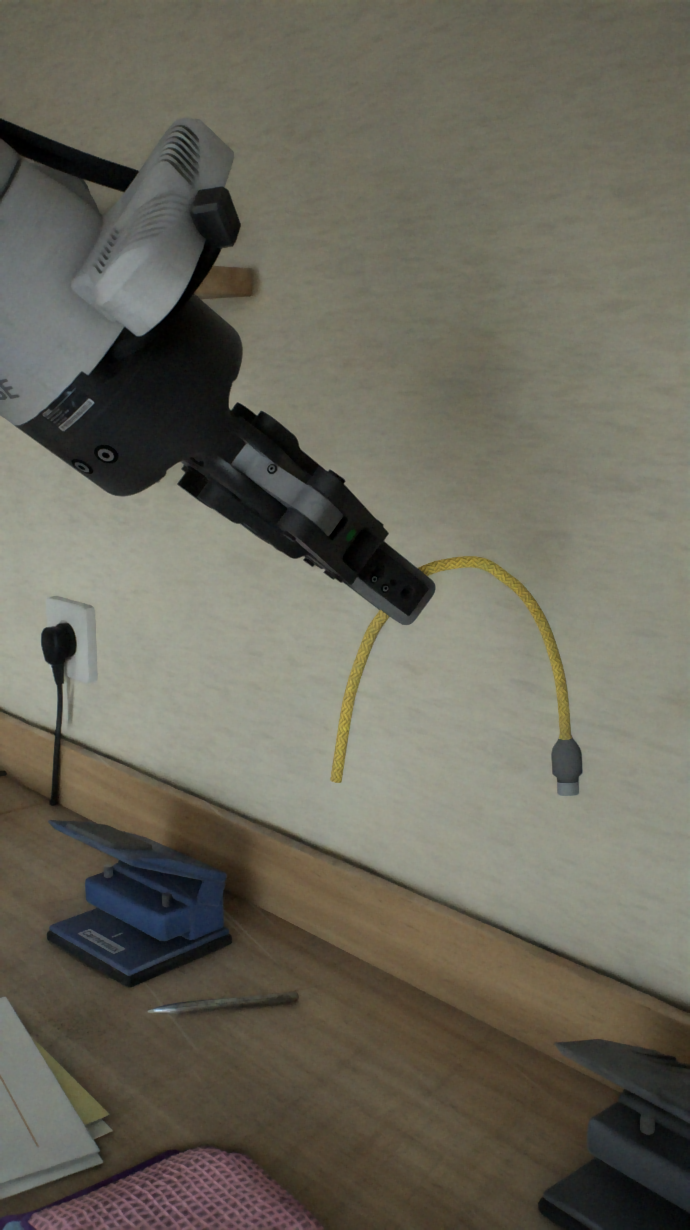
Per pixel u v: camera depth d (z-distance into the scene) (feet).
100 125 3.734
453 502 2.880
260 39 3.153
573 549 2.643
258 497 1.397
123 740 4.131
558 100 2.515
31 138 1.381
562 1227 2.225
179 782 3.912
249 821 3.556
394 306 2.934
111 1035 2.852
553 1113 2.562
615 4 2.388
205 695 3.739
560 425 2.623
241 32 3.203
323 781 3.377
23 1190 2.306
